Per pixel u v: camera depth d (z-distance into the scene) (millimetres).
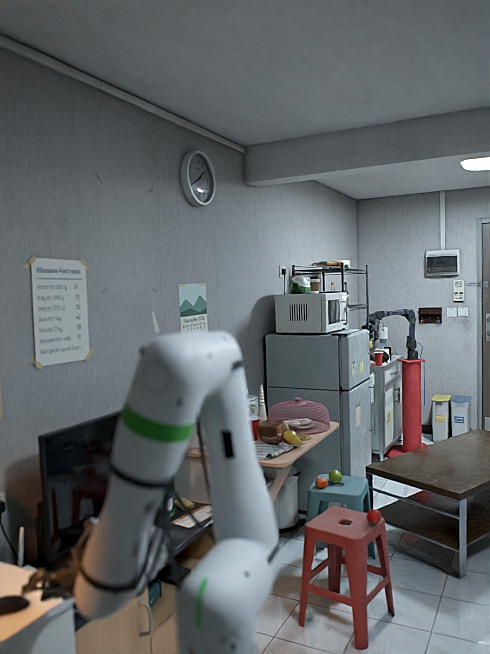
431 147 2923
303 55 2099
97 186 2262
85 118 2199
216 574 923
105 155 2304
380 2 1721
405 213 5427
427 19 1841
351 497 2735
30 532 1962
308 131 3126
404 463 3211
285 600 2623
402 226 5450
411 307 5474
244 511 1057
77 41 1918
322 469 3511
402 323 5526
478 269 5159
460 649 2222
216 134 3119
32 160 1965
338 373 3413
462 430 5039
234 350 1076
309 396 3511
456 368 5328
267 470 3268
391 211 5486
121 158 2394
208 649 881
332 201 4955
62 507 1859
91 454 1983
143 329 2537
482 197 5102
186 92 2450
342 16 1804
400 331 5541
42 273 2000
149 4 1688
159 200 2642
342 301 3709
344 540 2278
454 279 5271
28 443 1954
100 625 1664
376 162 3059
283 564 2970
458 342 5301
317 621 2448
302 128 3063
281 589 2721
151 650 1892
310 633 2364
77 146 2161
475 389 5265
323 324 3462
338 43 2005
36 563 1923
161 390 878
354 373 3484
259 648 2275
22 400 1931
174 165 2752
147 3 1682
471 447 3476
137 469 910
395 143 3004
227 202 3236
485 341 5193
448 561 2938
